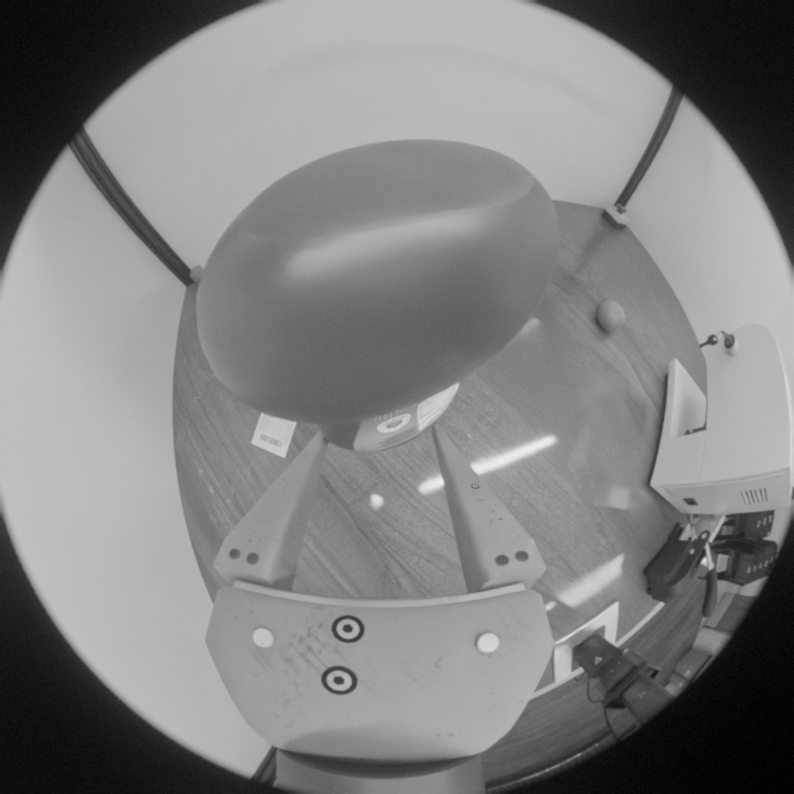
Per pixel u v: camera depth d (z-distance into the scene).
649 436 0.335
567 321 0.402
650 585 0.225
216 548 0.308
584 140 0.294
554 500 0.321
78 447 0.137
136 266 0.277
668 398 0.330
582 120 0.234
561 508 0.316
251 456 0.352
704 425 0.241
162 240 0.325
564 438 0.346
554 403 0.362
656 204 0.345
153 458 0.294
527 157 0.385
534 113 0.255
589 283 0.430
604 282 0.433
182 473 0.343
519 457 0.342
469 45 0.110
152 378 0.332
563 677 0.192
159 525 0.252
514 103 0.239
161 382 0.357
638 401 0.355
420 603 0.058
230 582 0.061
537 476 0.333
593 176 0.410
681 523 0.269
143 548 0.196
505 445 0.348
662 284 0.446
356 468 0.346
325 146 0.314
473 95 0.233
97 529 0.126
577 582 0.275
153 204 0.241
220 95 0.121
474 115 0.282
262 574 0.057
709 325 0.329
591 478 0.325
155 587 0.177
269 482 0.341
